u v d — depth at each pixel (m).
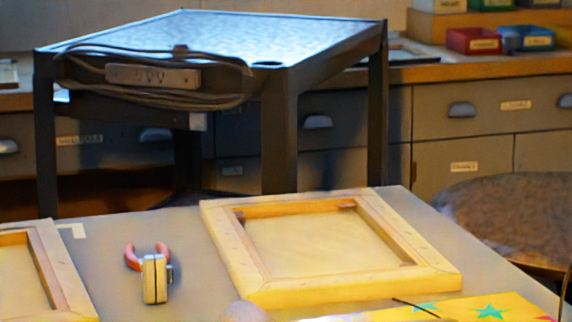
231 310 1.205
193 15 2.689
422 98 3.086
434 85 3.091
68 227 1.697
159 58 2.046
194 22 2.570
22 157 2.768
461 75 3.071
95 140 2.816
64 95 2.287
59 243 1.560
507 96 3.169
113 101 2.165
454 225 1.701
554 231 2.213
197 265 1.536
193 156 2.821
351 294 1.408
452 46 3.260
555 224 2.255
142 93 2.054
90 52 2.085
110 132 2.826
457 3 3.383
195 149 2.816
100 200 3.437
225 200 1.756
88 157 2.820
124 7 3.367
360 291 1.410
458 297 1.421
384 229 1.618
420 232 1.669
